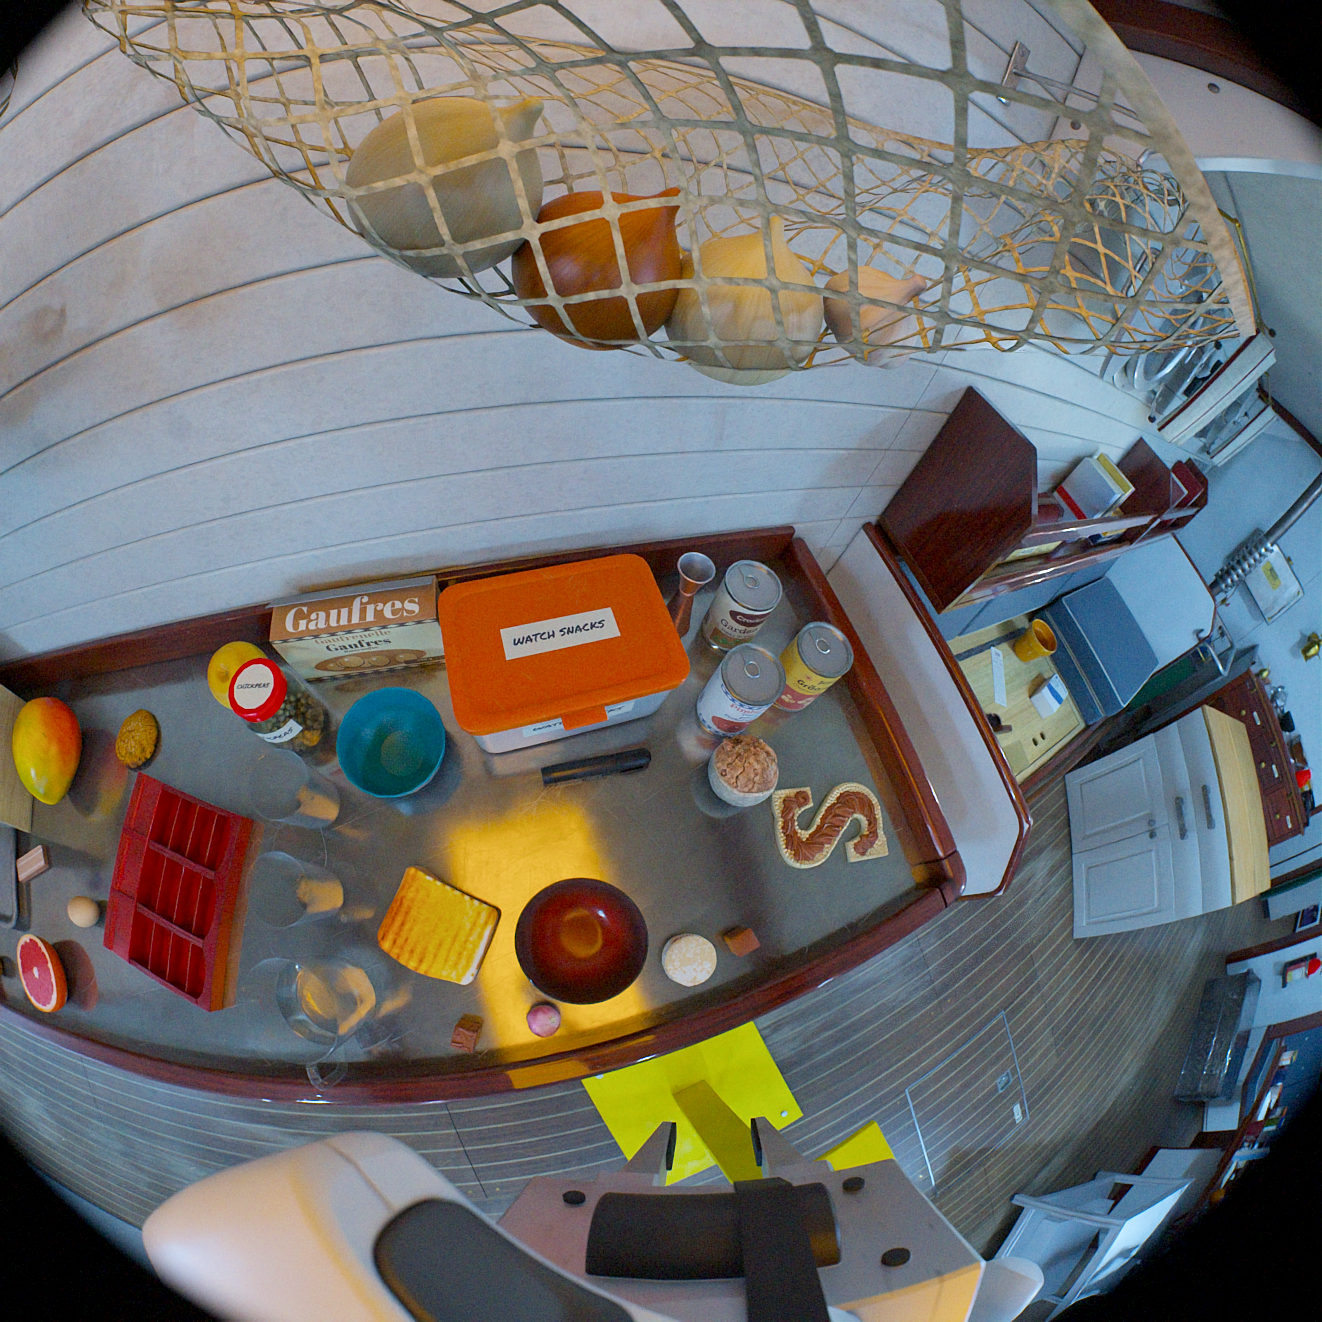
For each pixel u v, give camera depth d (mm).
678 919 445
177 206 146
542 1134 761
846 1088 901
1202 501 1077
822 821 518
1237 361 414
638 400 439
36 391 160
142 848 320
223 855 371
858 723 611
